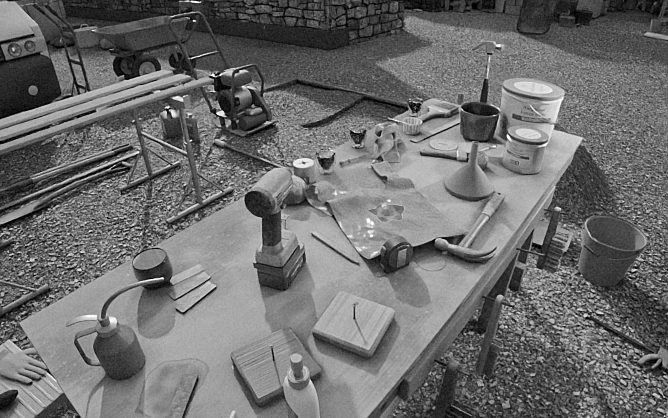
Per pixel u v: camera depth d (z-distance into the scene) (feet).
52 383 3.831
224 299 3.008
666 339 5.698
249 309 2.928
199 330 2.766
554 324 6.087
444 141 5.147
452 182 4.160
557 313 6.237
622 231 6.831
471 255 3.263
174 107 14.196
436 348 2.722
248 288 3.103
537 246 7.638
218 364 2.540
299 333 2.749
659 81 17.170
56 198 9.333
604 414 4.821
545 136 4.397
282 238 3.068
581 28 27.946
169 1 27.451
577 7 32.350
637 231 6.575
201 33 25.969
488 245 3.482
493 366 3.465
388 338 2.704
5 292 6.695
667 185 9.498
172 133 11.922
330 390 2.391
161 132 12.407
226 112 12.061
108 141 11.986
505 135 5.203
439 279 3.156
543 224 8.036
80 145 11.826
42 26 25.430
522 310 6.339
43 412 3.601
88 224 8.421
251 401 2.329
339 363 2.549
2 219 8.481
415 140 5.176
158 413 2.250
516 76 17.022
